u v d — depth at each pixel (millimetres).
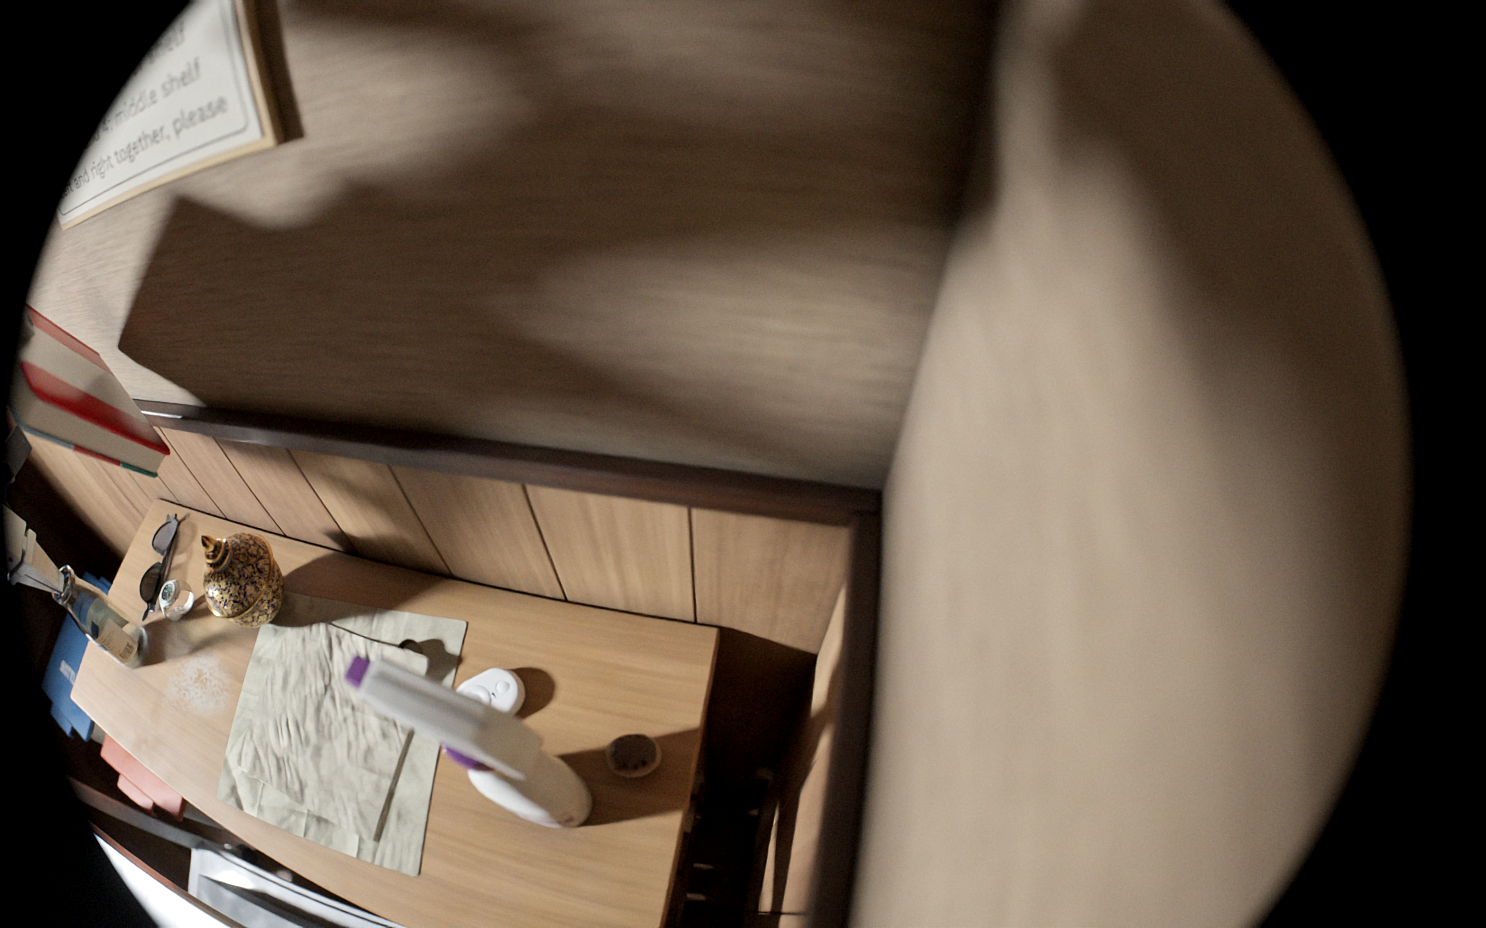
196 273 297
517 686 459
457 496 427
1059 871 80
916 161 208
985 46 164
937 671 189
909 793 188
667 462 372
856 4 164
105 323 346
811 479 362
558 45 190
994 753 126
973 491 182
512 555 479
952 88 181
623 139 221
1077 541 106
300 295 306
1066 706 97
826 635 480
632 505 398
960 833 132
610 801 417
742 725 711
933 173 210
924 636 214
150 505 619
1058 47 108
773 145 215
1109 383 98
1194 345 69
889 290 257
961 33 163
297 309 315
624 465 367
